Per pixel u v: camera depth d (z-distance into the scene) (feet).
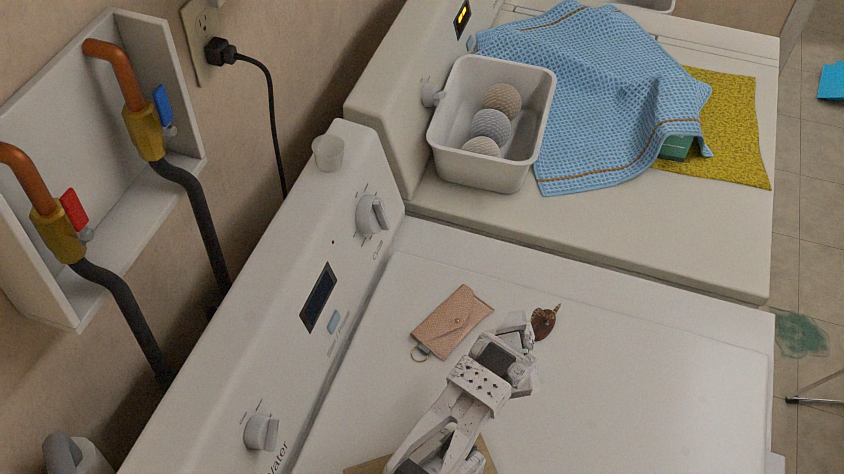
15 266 2.150
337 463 2.945
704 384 3.206
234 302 2.816
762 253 3.759
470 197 3.957
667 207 3.944
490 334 2.455
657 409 3.126
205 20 3.010
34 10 2.153
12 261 2.131
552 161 4.131
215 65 3.095
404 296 3.462
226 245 3.802
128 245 2.591
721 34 4.941
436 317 3.354
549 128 4.302
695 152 4.206
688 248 3.769
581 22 4.902
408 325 3.362
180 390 2.579
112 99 2.542
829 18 10.308
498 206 3.921
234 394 2.614
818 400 6.509
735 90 4.559
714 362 3.276
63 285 2.478
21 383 2.537
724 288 3.638
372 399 3.125
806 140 8.716
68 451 2.514
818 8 10.457
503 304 3.446
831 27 10.173
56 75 2.253
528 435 3.039
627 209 3.928
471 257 3.700
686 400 3.156
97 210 2.625
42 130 2.258
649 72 4.638
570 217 3.883
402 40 3.886
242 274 2.898
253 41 3.498
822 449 6.280
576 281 3.621
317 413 3.150
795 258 7.586
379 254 3.585
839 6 10.501
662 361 3.273
